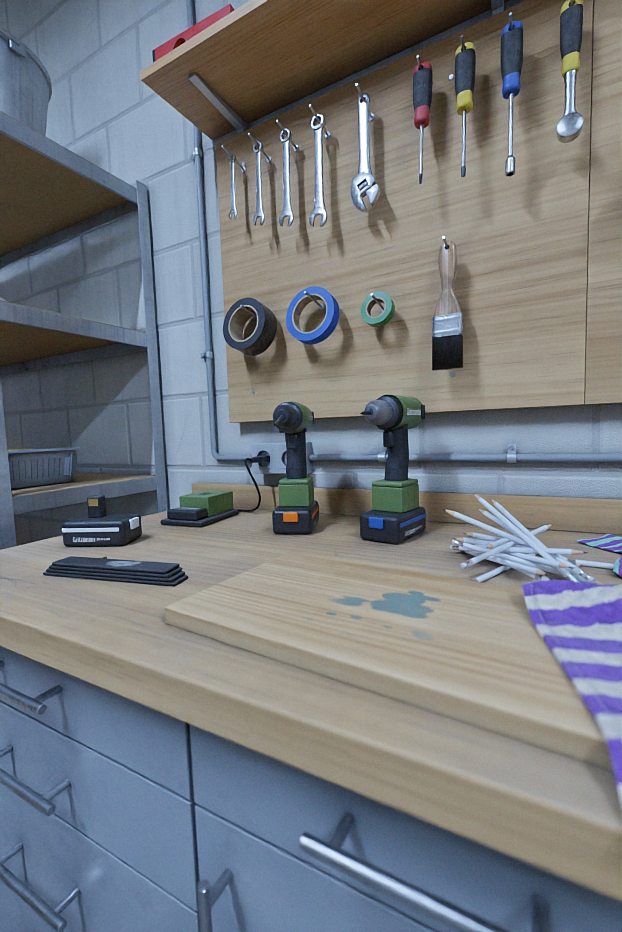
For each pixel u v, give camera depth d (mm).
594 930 252
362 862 288
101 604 503
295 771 349
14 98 1010
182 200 1137
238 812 385
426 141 793
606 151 667
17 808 593
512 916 274
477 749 258
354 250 880
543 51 694
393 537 706
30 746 558
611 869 209
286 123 927
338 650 344
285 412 738
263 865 376
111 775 476
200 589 540
